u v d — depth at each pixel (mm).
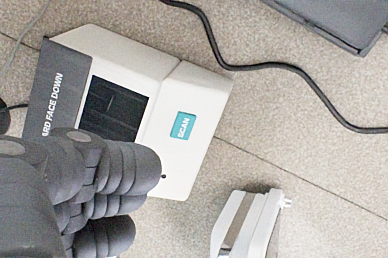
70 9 483
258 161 504
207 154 512
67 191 131
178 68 442
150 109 403
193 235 552
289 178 505
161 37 476
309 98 471
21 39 501
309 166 496
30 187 100
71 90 399
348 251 523
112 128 411
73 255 185
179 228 552
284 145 493
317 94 463
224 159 511
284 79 468
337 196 503
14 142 120
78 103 403
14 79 523
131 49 443
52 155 127
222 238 431
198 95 420
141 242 569
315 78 463
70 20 487
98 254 190
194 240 554
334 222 513
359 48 392
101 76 396
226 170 515
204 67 479
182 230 552
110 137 414
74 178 132
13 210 88
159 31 474
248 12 452
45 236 84
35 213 90
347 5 367
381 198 494
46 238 84
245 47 464
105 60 394
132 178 149
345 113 469
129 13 473
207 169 519
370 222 506
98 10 478
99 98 403
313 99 470
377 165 482
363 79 455
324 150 487
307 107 474
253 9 450
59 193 128
